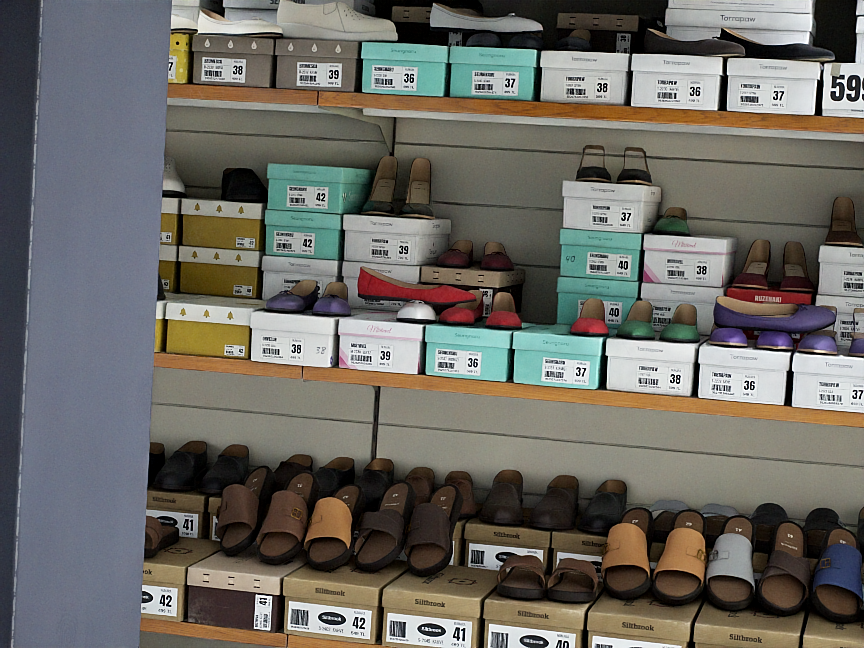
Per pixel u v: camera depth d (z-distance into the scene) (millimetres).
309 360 4175
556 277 4706
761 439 4612
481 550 4472
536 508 4474
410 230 4461
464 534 4476
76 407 1659
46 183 1568
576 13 4347
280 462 4728
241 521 4420
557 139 4688
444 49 4079
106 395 1721
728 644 4004
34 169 1547
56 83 1572
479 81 4081
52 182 1578
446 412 4788
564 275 4389
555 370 4058
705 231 4617
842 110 3902
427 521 4359
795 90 3911
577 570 4355
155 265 1811
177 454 4759
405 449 4818
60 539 1647
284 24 4220
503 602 4112
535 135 4700
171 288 4615
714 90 3947
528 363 4071
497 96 4074
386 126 4714
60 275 1607
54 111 1572
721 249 4299
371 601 4178
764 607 4142
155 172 1794
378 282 4245
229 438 4924
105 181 1683
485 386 4105
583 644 4129
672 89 3967
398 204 4789
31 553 1593
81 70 1617
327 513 4378
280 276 4546
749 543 4229
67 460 1649
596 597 4231
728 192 4599
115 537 1766
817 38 4541
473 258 4752
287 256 4540
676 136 4621
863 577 4270
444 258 4487
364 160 4803
